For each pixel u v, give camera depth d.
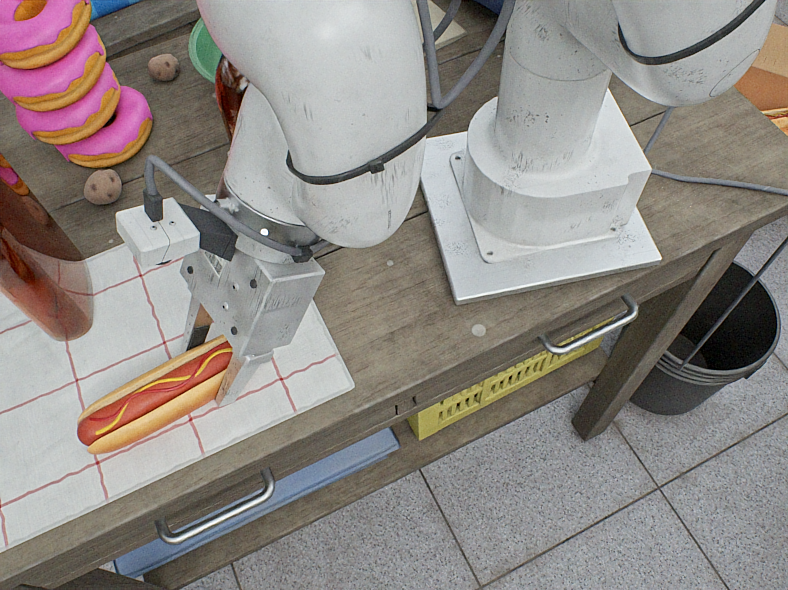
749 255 1.517
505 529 1.232
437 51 0.731
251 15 0.274
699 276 0.760
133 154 0.658
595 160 0.531
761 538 1.205
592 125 0.494
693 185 0.623
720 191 0.618
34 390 0.539
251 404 0.527
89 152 0.632
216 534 0.995
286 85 0.280
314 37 0.264
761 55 1.592
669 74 0.315
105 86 0.613
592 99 0.462
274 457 0.518
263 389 0.533
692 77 0.319
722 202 0.611
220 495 0.614
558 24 0.409
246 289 0.431
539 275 0.566
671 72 0.313
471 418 1.096
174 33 1.199
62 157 0.672
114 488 0.496
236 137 0.390
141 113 0.654
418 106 0.317
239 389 0.505
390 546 1.225
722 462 1.279
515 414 1.097
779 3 1.969
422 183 0.622
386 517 1.252
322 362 0.543
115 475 0.501
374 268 0.589
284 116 0.295
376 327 0.559
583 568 1.192
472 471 1.290
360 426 0.639
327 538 1.236
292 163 0.335
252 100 0.373
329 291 0.578
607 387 1.108
